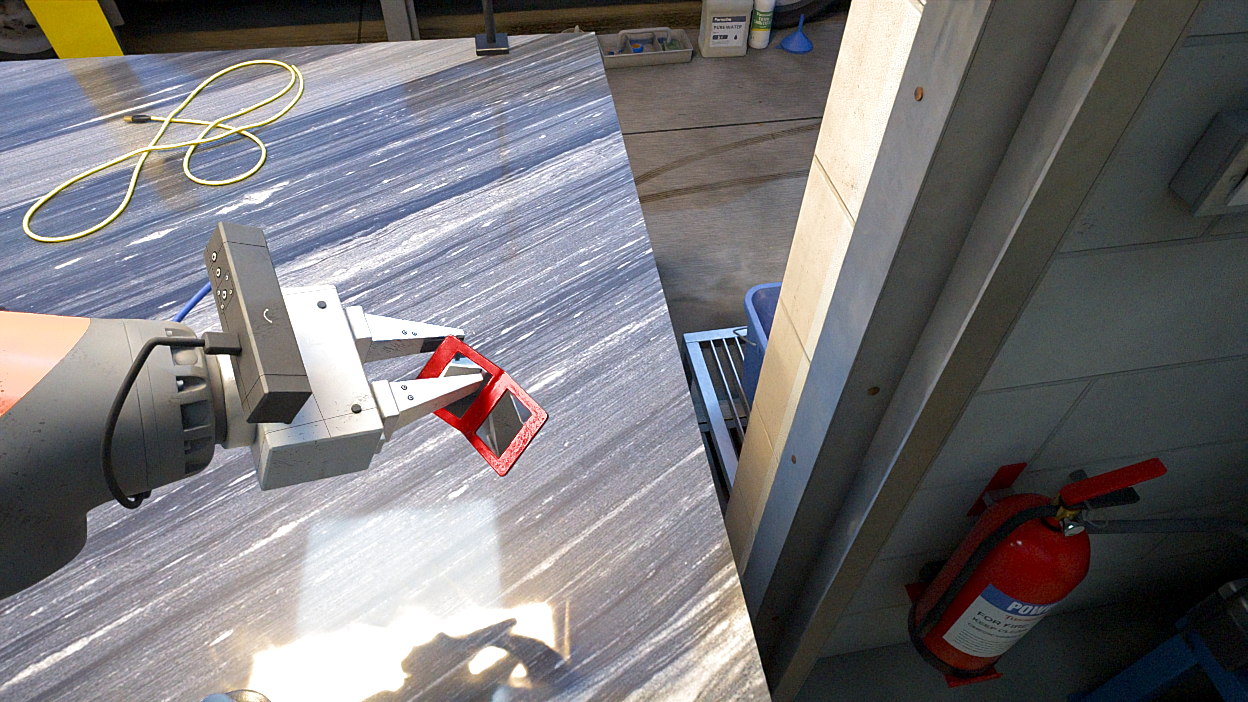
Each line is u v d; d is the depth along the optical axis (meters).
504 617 0.737
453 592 0.752
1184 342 0.946
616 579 0.764
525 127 1.277
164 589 0.747
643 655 0.716
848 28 0.762
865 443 0.970
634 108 2.990
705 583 0.764
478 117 1.293
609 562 0.776
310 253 1.064
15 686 0.686
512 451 0.565
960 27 0.578
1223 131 0.666
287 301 0.521
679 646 0.723
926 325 0.808
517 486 0.831
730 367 1.771
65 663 0.700
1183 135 0.684
